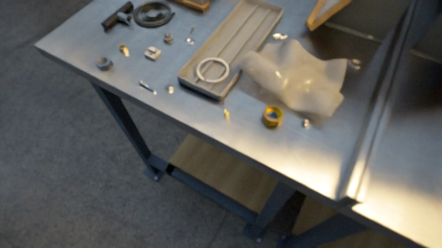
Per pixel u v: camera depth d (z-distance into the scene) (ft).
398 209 1.336
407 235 1.271
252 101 1.699
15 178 4.348
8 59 5.784
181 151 3.787
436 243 1.251
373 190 1.388
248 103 1.691
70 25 2.104
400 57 1.713
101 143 4.682
